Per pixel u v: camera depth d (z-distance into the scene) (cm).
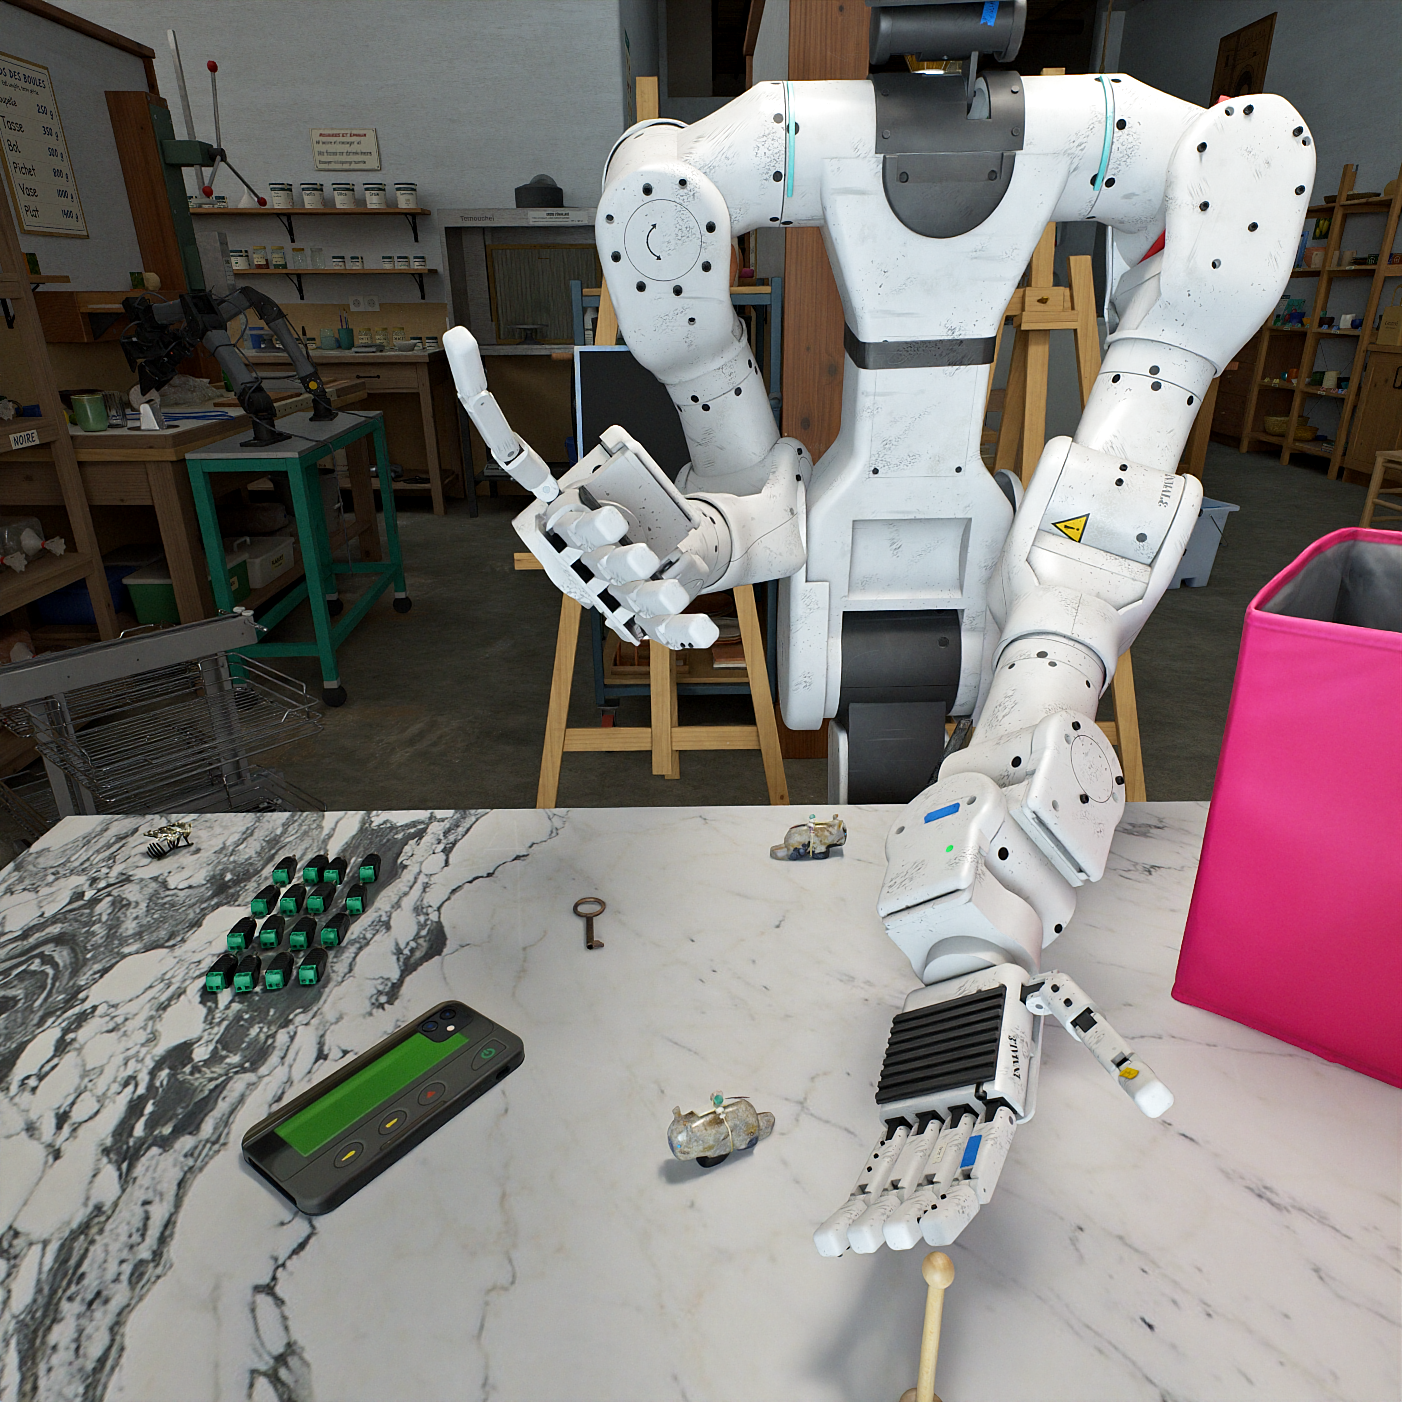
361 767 276.3
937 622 98.4
